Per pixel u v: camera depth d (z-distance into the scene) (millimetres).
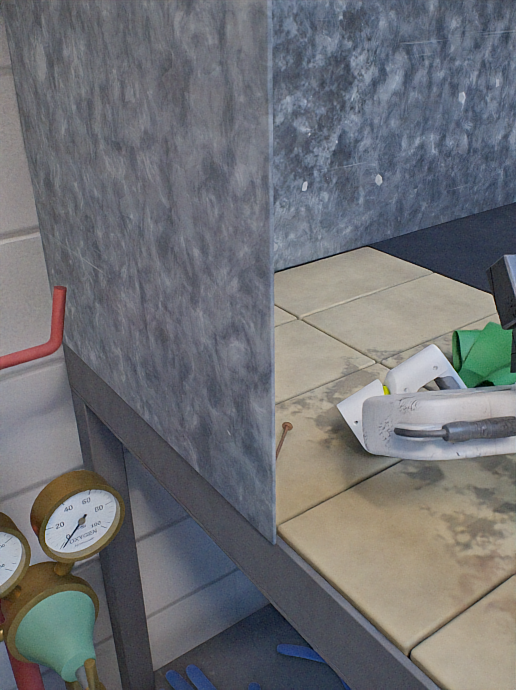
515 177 1146
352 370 679
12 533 476
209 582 1127
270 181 358
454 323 769
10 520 493
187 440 548
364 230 983
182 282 474
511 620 412
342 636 440
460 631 406
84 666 448
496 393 398
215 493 540
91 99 510
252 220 381
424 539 474
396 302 822
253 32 333
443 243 998
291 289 861
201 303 460
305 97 837
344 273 904
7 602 521
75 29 498
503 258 420
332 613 442
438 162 1021
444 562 455
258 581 522
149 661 1005
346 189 933
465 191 1083
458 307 806
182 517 1033
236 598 1186
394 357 702
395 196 994
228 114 370
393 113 931
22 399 803
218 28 355
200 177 414
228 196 394
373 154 938
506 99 1058
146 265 515
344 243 969
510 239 1008
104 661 1051
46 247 706
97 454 809
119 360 624
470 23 952
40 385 810
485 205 1127
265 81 336
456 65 967
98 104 502
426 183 1023
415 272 903
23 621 498
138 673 1001
